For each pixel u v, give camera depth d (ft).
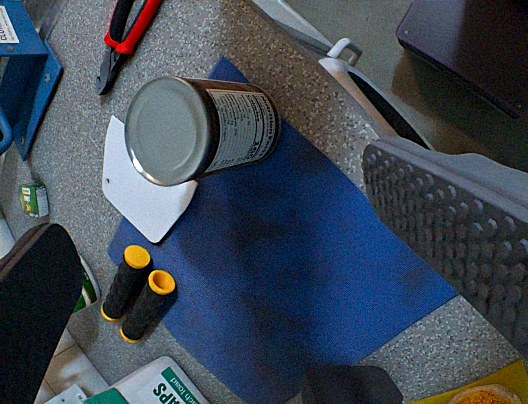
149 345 1.565
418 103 3.564
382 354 1.079
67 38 1.392
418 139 2.813
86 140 1.443
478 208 0.184
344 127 0.983
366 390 0.947
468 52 2.554
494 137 3.287
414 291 0.990
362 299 1.066
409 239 0.294
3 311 0.191
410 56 3.478
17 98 1.564
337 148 1.004
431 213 0.245
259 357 1.288
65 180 1.574
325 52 3.054
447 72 2.916
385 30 3.517
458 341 0.962
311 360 1.192
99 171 1.442
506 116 3.027
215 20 1.069
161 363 1.442
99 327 1.732
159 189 1.278
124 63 1.264
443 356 0.991
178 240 1.320
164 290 1.300
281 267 1.160
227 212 1.200
